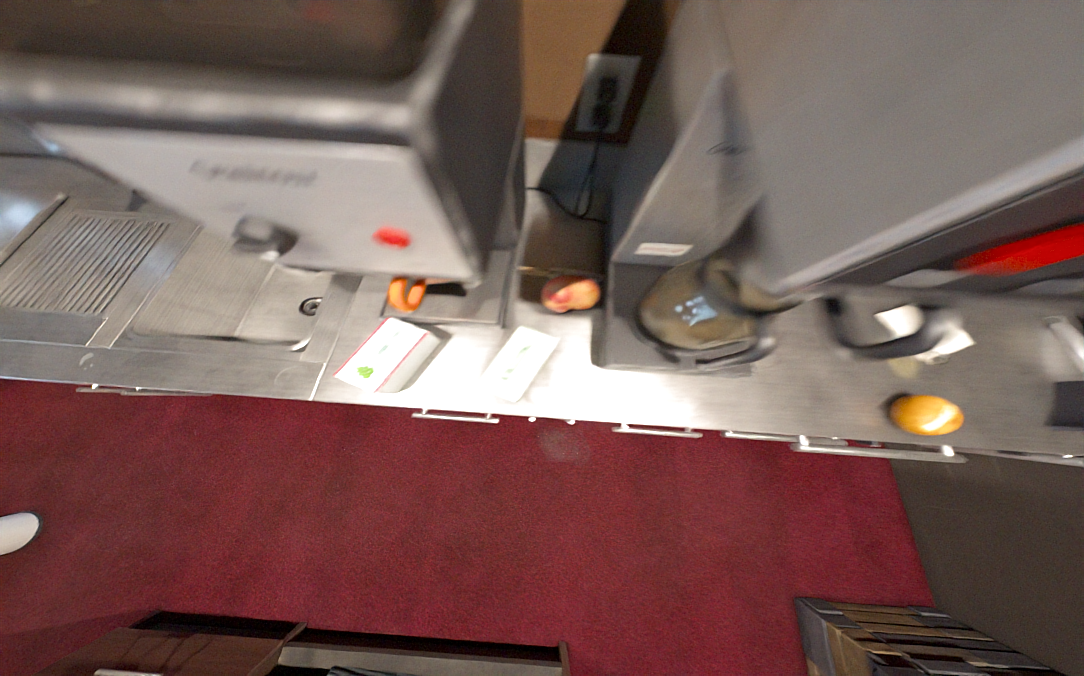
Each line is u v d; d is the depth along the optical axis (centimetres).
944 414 42.0
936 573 107.5
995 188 6.8
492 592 105.4
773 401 46.7
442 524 113.0
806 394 47.2
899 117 8.9
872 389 47.8
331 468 119.6
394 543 110.4
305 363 47.4
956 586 102.3
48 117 13.3
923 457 58.5
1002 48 6.9
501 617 102.8
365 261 25.9
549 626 102.1
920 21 8.6
